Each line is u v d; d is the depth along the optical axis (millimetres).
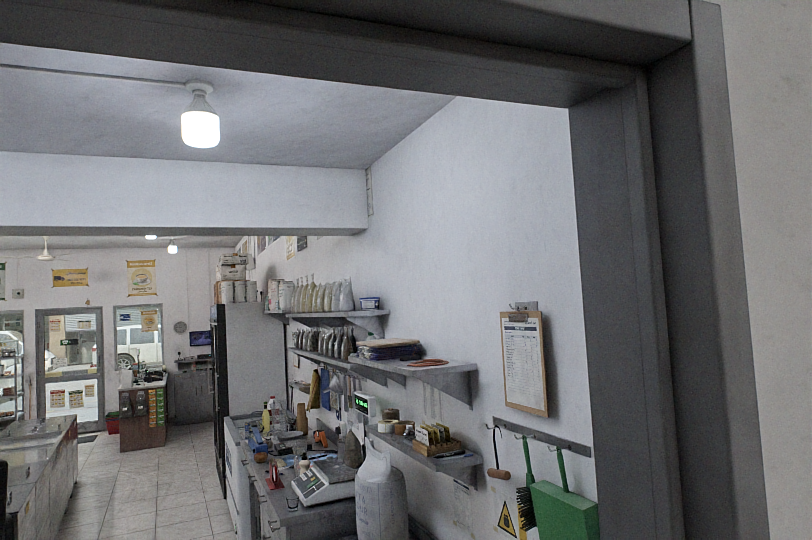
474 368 2026
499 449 1906
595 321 558
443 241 2258
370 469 2457
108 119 2147
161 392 7818
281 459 3501
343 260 3621
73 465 5833
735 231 447
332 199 3054
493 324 1918
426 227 2407
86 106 2006
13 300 8814
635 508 516
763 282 462
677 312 466
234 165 2854
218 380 5875
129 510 5243
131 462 7021
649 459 481
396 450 2826
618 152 522
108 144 2448
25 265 8915
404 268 2654
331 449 3733
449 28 400
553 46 438
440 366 1998
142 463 6941
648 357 479
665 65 470
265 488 2980
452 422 2231
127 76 1779
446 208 2224
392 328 2827
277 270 6014
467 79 494
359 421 3236
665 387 469
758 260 461
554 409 1619
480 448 2028
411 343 2415
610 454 544
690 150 449
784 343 467
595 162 551
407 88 506
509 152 1796
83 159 2578
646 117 484
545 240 1634
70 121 2145
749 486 430
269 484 3028
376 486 2334
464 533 2164
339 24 374
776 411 456
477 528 2066
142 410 7652
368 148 2736
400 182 2669
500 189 1852
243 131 2376
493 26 401
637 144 483
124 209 2632
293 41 379
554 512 1531
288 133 2437
